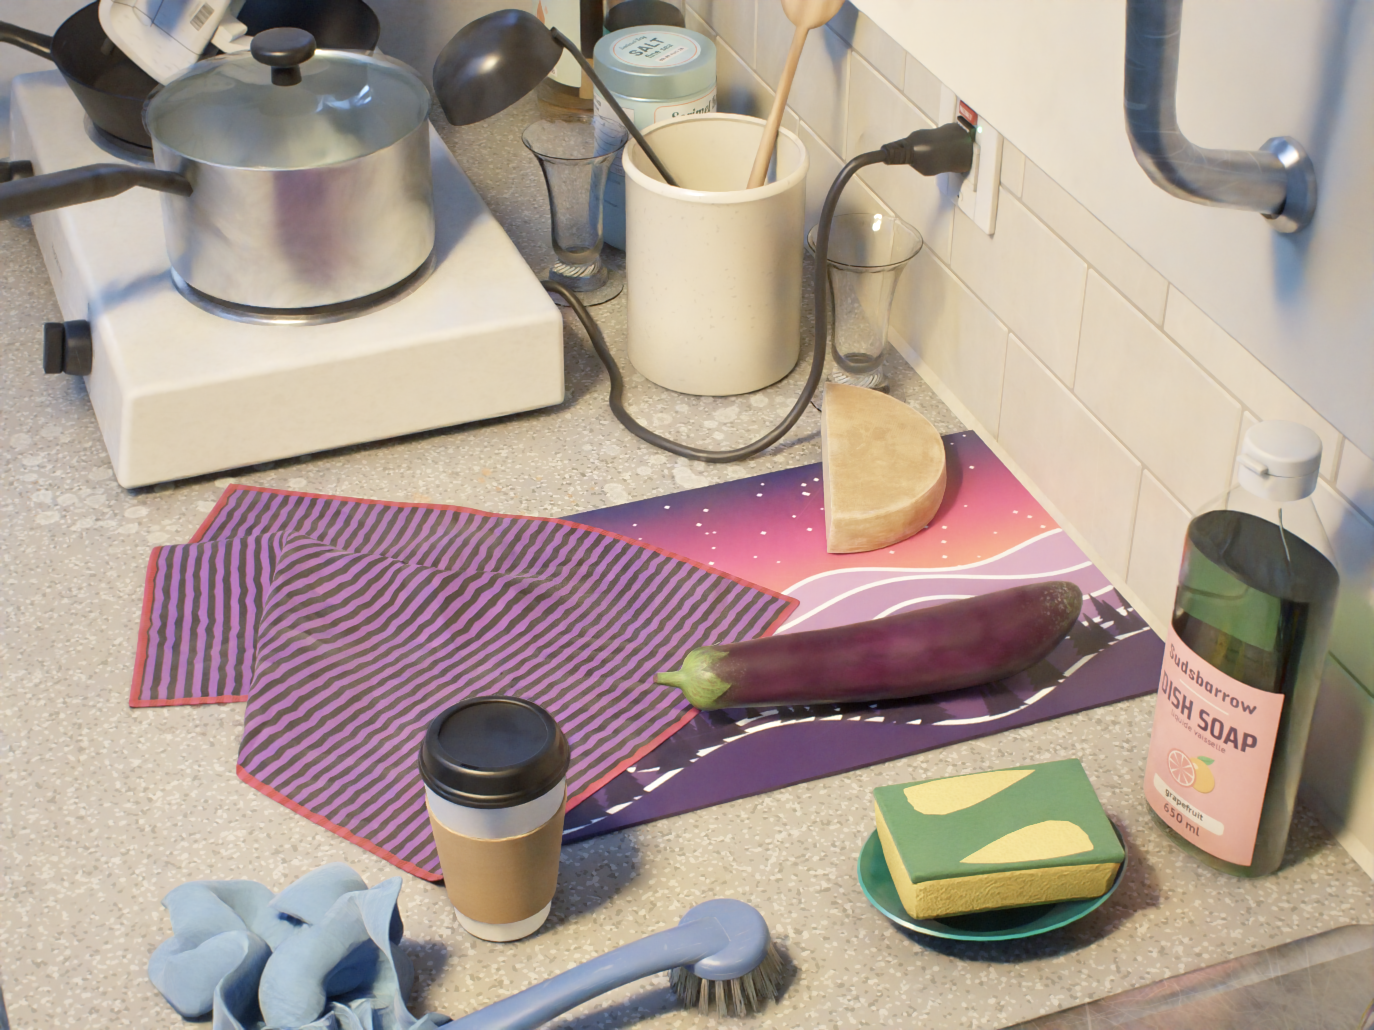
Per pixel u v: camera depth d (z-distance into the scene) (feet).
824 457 4.435
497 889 3.357
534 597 4.090
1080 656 4.009
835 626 4.075
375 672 3.952
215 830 3.652
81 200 4.163
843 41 4.862
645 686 3.929
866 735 3.834
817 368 4.466
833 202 4.324
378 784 3.734
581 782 3.728
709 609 4.107
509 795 3.242
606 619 4.082
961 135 4.326
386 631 4.043
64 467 4.492
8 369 4.789
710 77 5.025
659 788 3.723
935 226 4.613
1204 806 3.532
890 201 4.792
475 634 4.039
